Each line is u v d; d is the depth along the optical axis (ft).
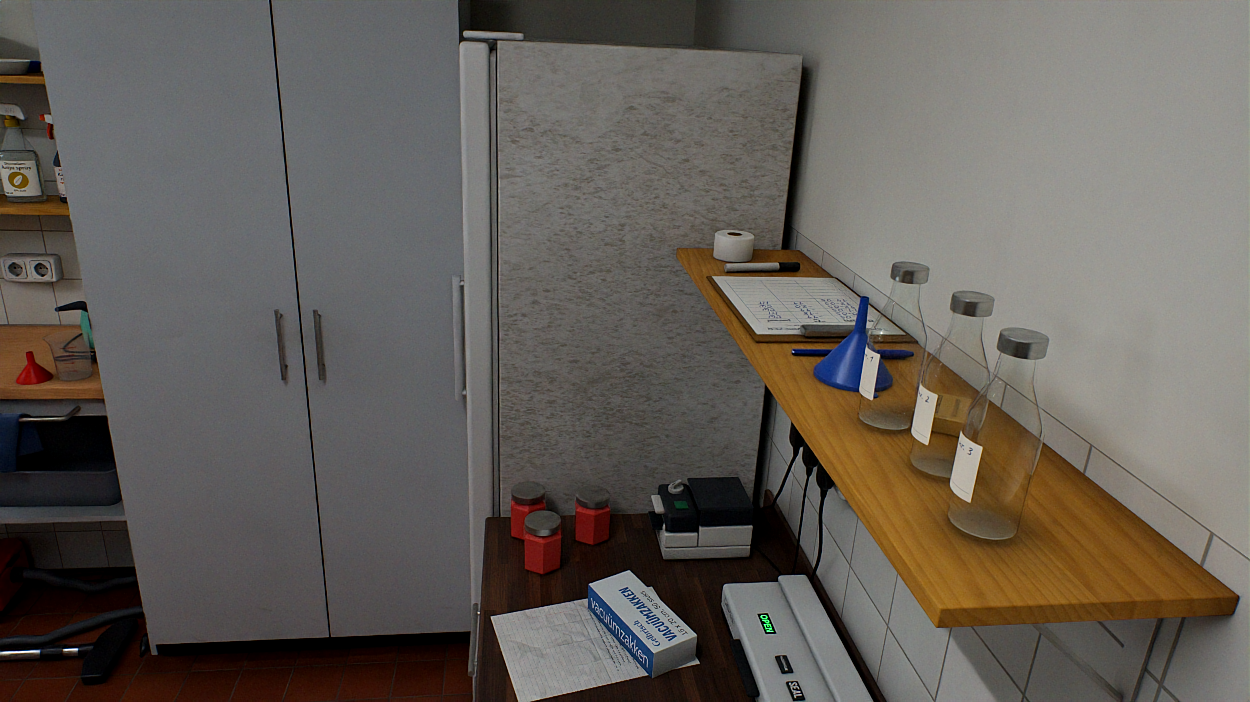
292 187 6.784
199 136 6.564
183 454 7.480
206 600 8.031
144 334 7.060
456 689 8.231
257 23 6.333
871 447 2.756
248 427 7.464
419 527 8.031
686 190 5.140
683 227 5.220
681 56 4.857
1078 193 2.691
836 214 4.711
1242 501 2.084
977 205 3.277
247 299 7.060
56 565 9.670
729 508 5.232
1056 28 2.800
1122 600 2.047
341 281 7.103
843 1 4.612
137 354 7.112
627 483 5.821
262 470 7.626
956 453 2.273
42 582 9.449
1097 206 2.603
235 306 7.069
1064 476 2.631
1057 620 2.041
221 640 8.209
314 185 6.800
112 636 8.528
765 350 3.565
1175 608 2.074
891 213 4.024
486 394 5.457
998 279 3.135
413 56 6.547
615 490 5.829
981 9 3.250
